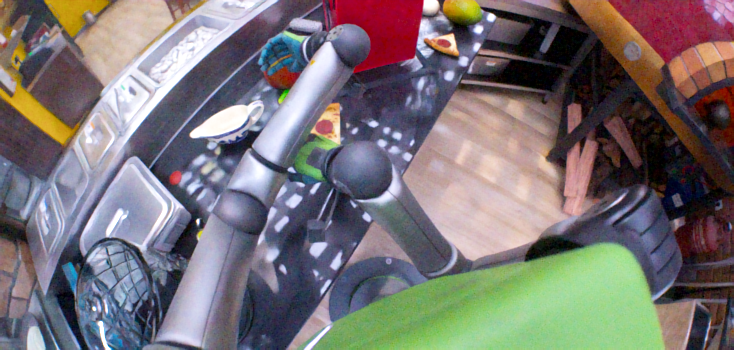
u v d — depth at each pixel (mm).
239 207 361
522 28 1306
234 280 270
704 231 943
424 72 747
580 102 1571
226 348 200
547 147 1669
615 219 156
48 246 361
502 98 1833
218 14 702
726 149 447
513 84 1677
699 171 755
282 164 389
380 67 755
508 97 1841
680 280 1046
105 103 559
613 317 81
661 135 1360
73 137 513
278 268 524
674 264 120
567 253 121
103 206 461
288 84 669
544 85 1696
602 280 89
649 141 1460
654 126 1313
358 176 300
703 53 387
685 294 996
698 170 759
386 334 117
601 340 77
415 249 387
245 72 752
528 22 1269
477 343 83
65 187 490
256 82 732
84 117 540
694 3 336
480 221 1454
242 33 688
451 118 1738
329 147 423
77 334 323
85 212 434
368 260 1316
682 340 548
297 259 533
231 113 619
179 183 596
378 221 355
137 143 541
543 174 1582
